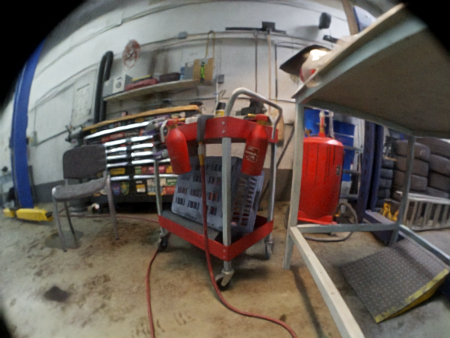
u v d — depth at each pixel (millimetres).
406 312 539
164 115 1433
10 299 315
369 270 842
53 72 1392
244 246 859
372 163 1429
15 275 490
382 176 1666
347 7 720
